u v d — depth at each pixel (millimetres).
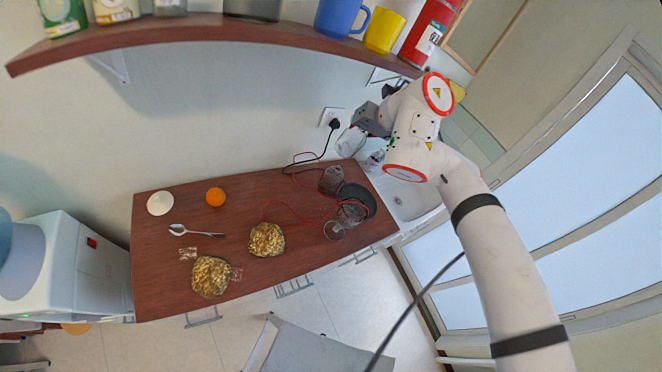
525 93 539
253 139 583
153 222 461
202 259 435
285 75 439
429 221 1218
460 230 211
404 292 1453
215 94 399
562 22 264
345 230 659
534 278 107
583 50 240
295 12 308
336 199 725
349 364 445
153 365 660
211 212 546
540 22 347
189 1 209
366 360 462
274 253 516
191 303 385
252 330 1001
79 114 234
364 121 413
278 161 734
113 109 282
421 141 248
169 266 415
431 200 1107
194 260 450
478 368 826
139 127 355
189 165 542
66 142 249
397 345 1158
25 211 246
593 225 360
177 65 297
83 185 358
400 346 1157
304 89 501
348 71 499
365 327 1200
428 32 334
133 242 406
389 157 276
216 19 199
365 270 1484
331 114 620
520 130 610
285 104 520
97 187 396
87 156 312
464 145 899
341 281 1374
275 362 404
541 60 419
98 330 613
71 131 243
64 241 299
